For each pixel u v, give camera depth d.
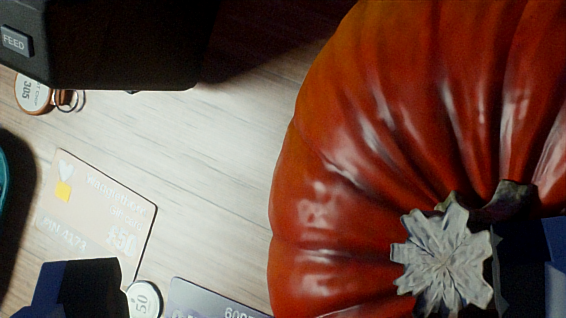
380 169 0.490
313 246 0.512
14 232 0.892
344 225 0.500
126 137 0.836
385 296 0.495
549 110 0.454
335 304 0.505
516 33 0.465
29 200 0.883
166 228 0.821
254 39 0.781
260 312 0.783
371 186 0.494
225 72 0.793
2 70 0.894
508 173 0.468
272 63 0.775
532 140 0.459
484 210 0.457
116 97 0.839
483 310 0.455
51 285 0.269
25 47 0.701
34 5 0.686
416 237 0.451
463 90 0.472
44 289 0.268
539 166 0.461
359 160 0.495
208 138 0.801
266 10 0.776
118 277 0.277
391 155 0.487
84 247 0.856
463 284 0.441
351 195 0.499
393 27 0.498
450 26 0.481
